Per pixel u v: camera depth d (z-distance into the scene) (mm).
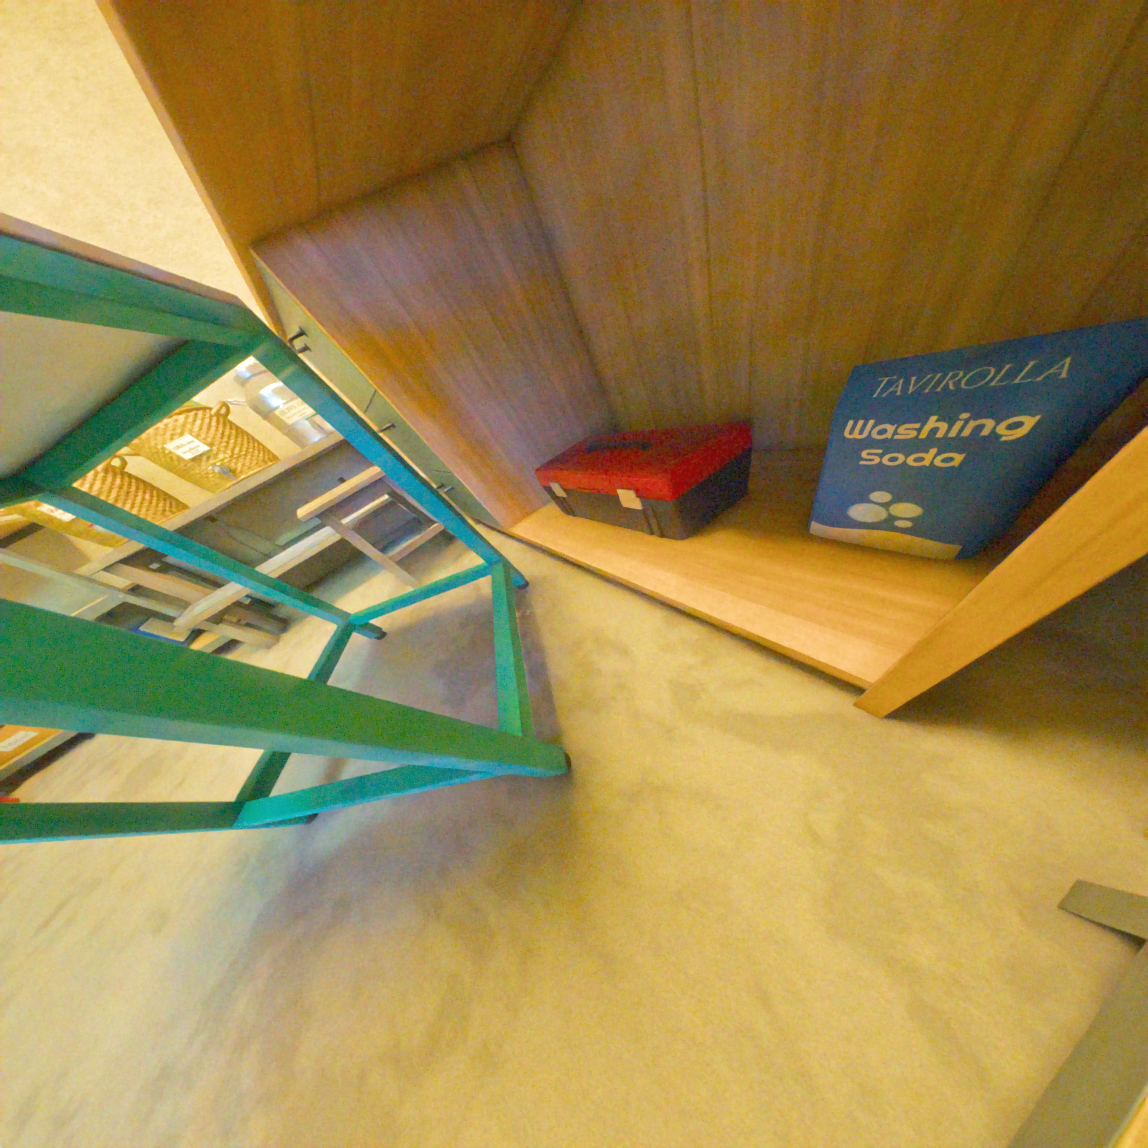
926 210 325
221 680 148
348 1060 305
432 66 343
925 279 359
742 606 401
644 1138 218
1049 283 313
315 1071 308
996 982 208
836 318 433
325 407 428
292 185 391
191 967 433
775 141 351
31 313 193
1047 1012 196
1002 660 326
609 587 668
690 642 491
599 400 841
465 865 388
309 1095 298
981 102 269
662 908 294
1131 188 258
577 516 781
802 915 259
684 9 324
